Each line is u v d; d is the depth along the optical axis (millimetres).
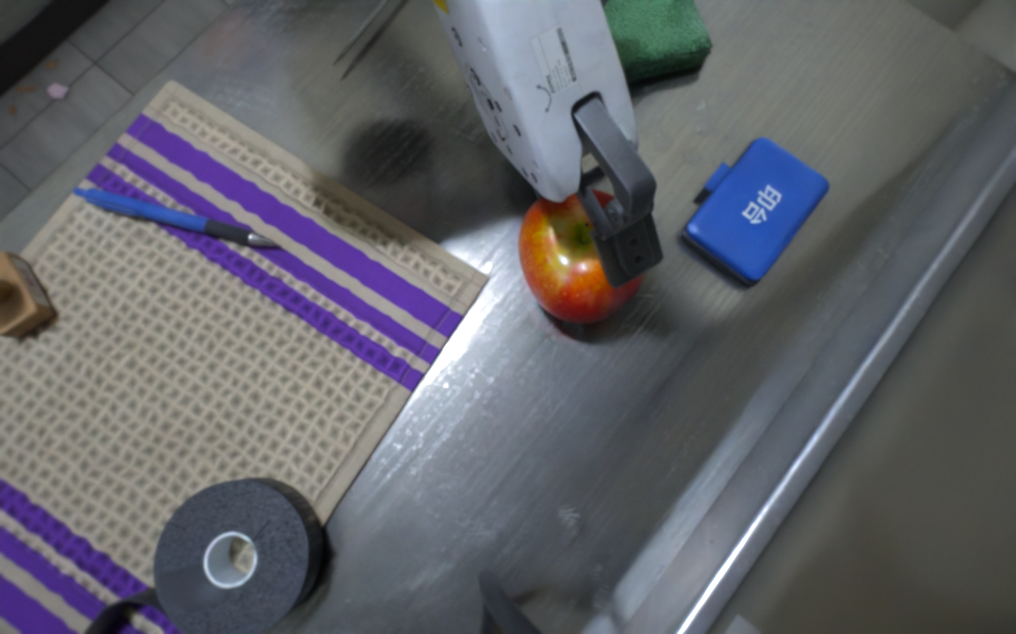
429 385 358
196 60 403
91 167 386
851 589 227
